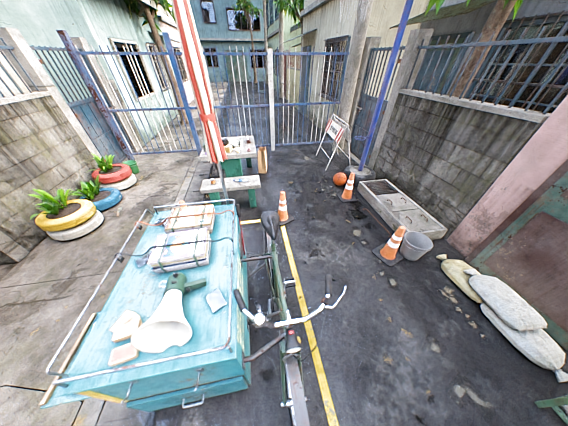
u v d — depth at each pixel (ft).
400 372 4.679
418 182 8.988
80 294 6.250
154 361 2.221
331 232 8.399
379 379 4.578
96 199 9.608
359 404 4.252
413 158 9.113
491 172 6.231
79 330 5.430
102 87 12.707
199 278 3.285
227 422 4.052
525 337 4.940
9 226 7.085
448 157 7.511
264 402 4.280
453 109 7.145
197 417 4.111
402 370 4.708
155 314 2.385
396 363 4.814
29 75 8.630
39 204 7.693
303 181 11.863
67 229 7.854
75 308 5.904
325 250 7.618
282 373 3.243
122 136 13.410
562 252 4.833
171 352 2.466
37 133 8.376
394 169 10.397
